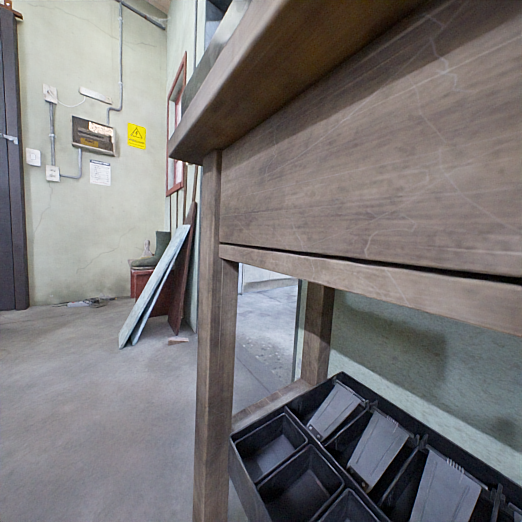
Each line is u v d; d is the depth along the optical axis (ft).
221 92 0.496
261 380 3.075
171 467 1.874
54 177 5.326
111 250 6.317
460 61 0.253
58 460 1.882
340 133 0.388
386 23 0.321
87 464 1.863
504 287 0.230
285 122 0.513
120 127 6.139
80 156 5.628
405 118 0.301
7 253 4.916
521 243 0.216
